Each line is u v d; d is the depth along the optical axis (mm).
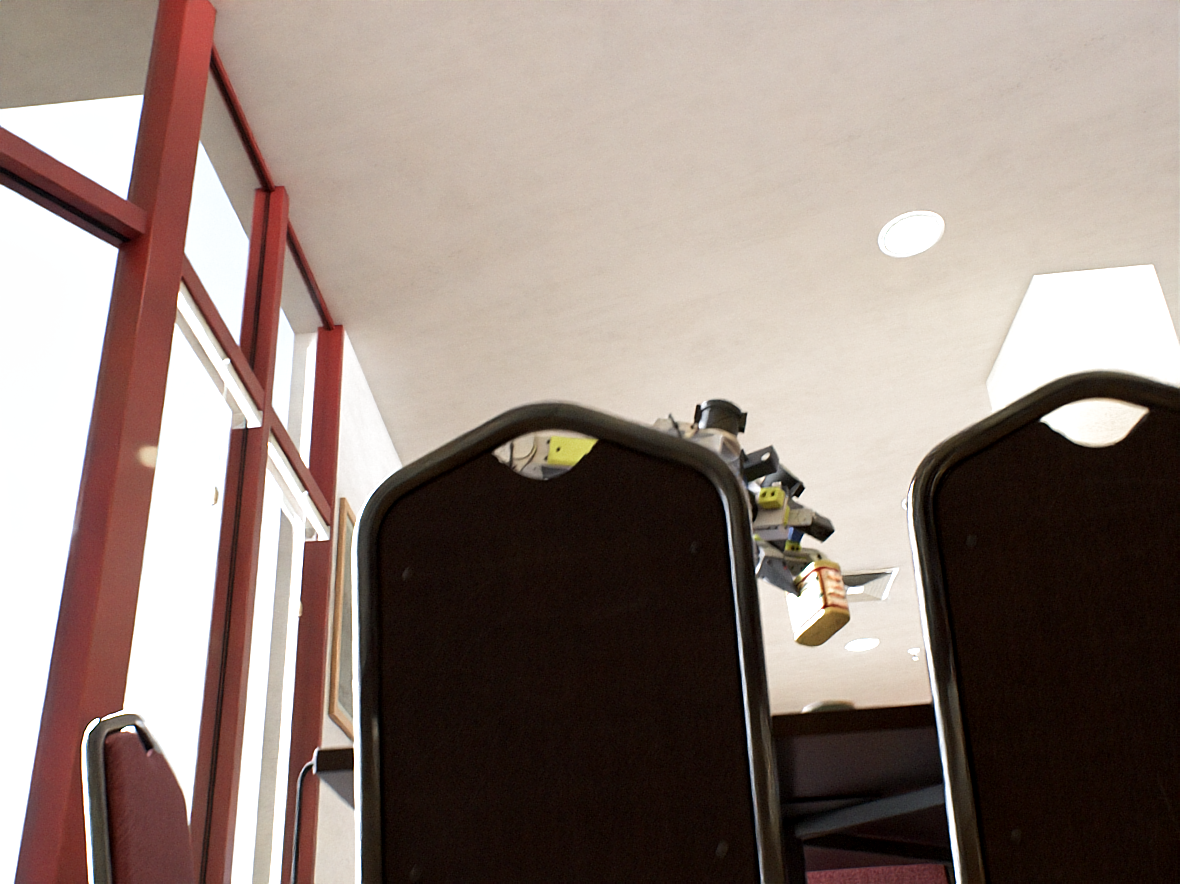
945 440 1097
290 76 3171
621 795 1005
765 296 4164
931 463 1089
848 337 4420
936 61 3248
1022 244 3983
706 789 1000
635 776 1007
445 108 3302
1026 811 1012
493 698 1034
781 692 8312
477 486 1082
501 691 1035
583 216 3736
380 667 1053
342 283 3970
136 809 1693
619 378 4585
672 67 3216
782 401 4805
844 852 1835
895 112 3410
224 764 2752
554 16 3044
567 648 1039
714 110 3365
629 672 1029
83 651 2103
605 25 3078
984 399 4878
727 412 1551
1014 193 3751
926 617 1059
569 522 1067
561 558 1059
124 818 1642
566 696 1029
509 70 3194
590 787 1008
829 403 4839
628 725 1018
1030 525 1071
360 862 1007
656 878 986
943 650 1047
